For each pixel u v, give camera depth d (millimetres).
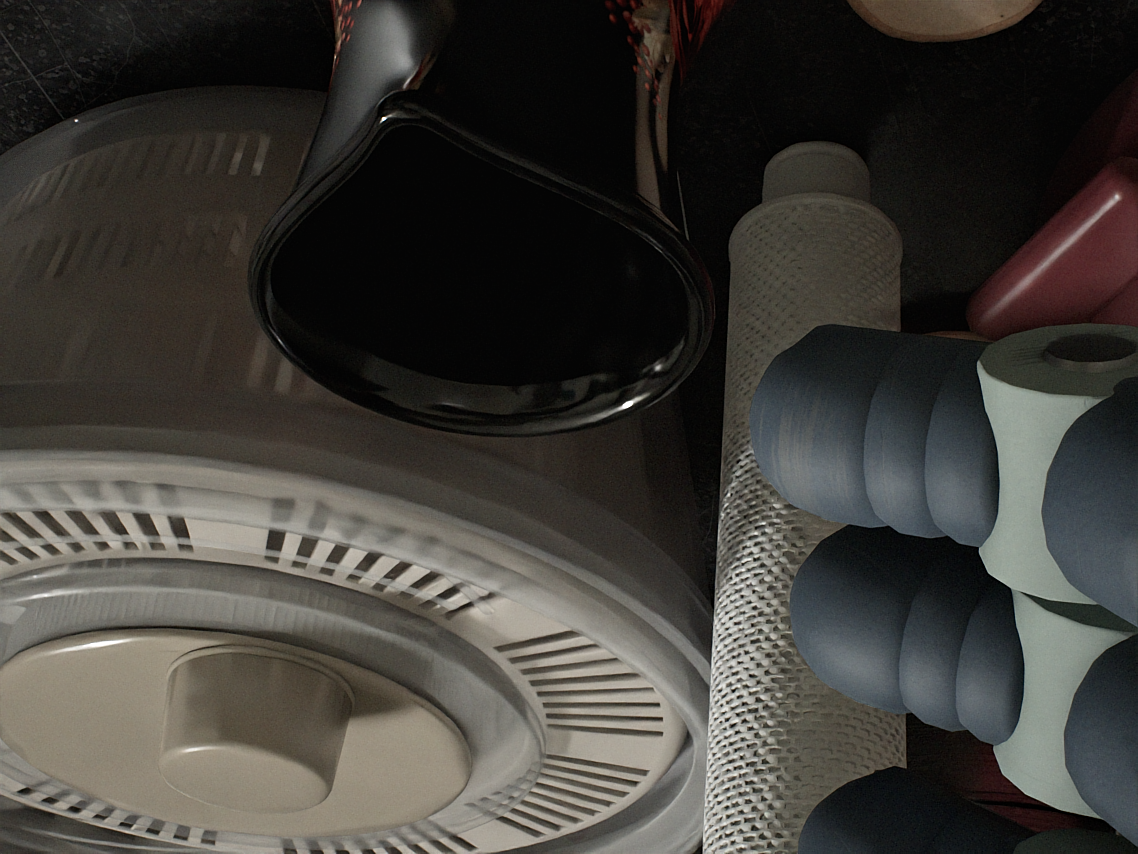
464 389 324
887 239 460
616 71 294
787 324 438
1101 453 94
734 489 423
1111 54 446
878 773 123
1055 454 97
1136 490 92
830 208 454
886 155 481
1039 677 111
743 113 472
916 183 489
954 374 104
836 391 106
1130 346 101
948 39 436
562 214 334
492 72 277
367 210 322
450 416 323
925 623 115
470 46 279
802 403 107
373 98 279
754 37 450
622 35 299
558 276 328
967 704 114
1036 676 111
